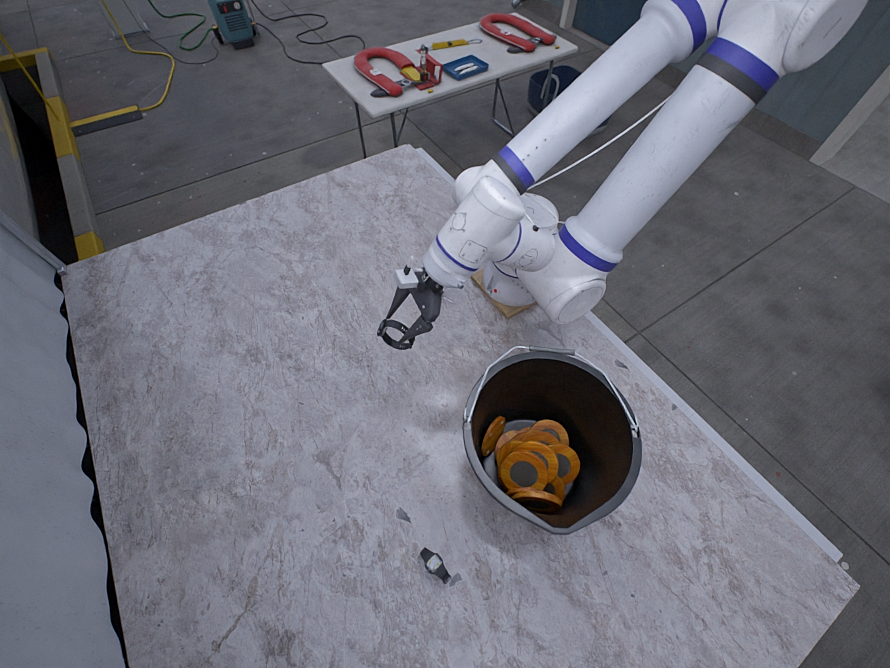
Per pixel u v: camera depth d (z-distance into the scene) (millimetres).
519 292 1179
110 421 1022
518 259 774
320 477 955
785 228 2764
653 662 776
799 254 2630
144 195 2849
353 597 826
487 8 4780
